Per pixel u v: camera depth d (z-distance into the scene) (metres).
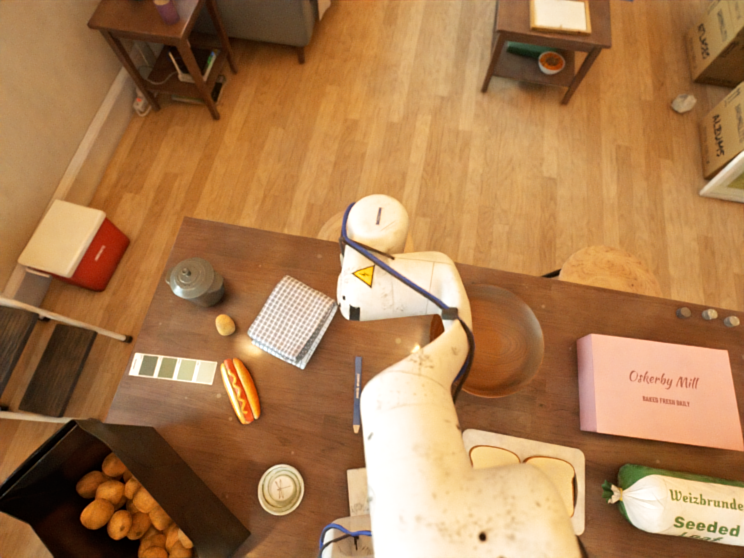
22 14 1.627
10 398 1.790
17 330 1.421
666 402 0.862
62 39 1.826
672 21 2.668
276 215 2.125
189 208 2.135
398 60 2.516
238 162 2.239
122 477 0.861
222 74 2.462
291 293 0.942
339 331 0.981
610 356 0.896
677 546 0.829
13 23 1.598
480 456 0.864
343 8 2.674
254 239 1.065
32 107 1.743
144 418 0.907
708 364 0.892
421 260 0.451
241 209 2.136
